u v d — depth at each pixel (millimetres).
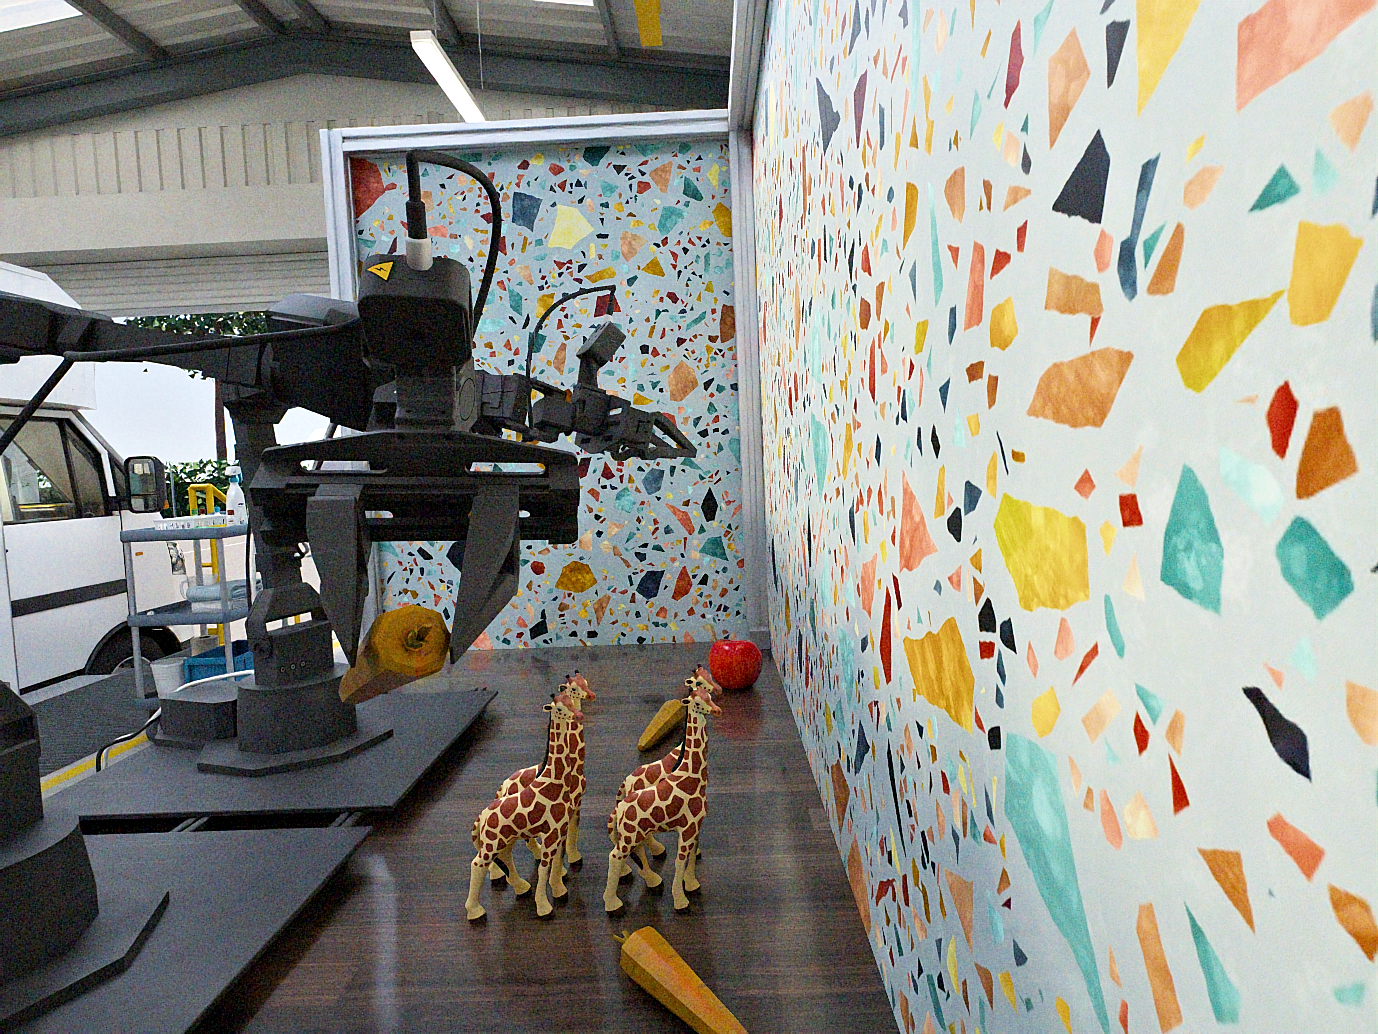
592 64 6845
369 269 342
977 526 295
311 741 894
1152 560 179
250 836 698
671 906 607
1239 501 148
